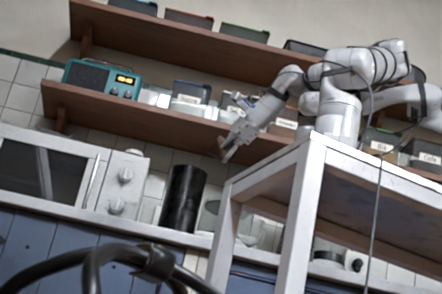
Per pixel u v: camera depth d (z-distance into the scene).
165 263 0.699
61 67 2.833
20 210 1.992
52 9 2.924
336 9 3.122
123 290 1.952
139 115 2.585
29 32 2.872
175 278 0.711
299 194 1.399
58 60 2.845
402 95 2.191
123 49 2.874
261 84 2.911
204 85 2.641
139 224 1.999
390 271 2.718
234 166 2.784
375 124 2.872
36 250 1.959
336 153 1.459
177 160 2.759
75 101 2.582
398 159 2.896
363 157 1.483
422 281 2.722
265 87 2.926
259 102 2.333
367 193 1.613
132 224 1.996
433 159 2.679
